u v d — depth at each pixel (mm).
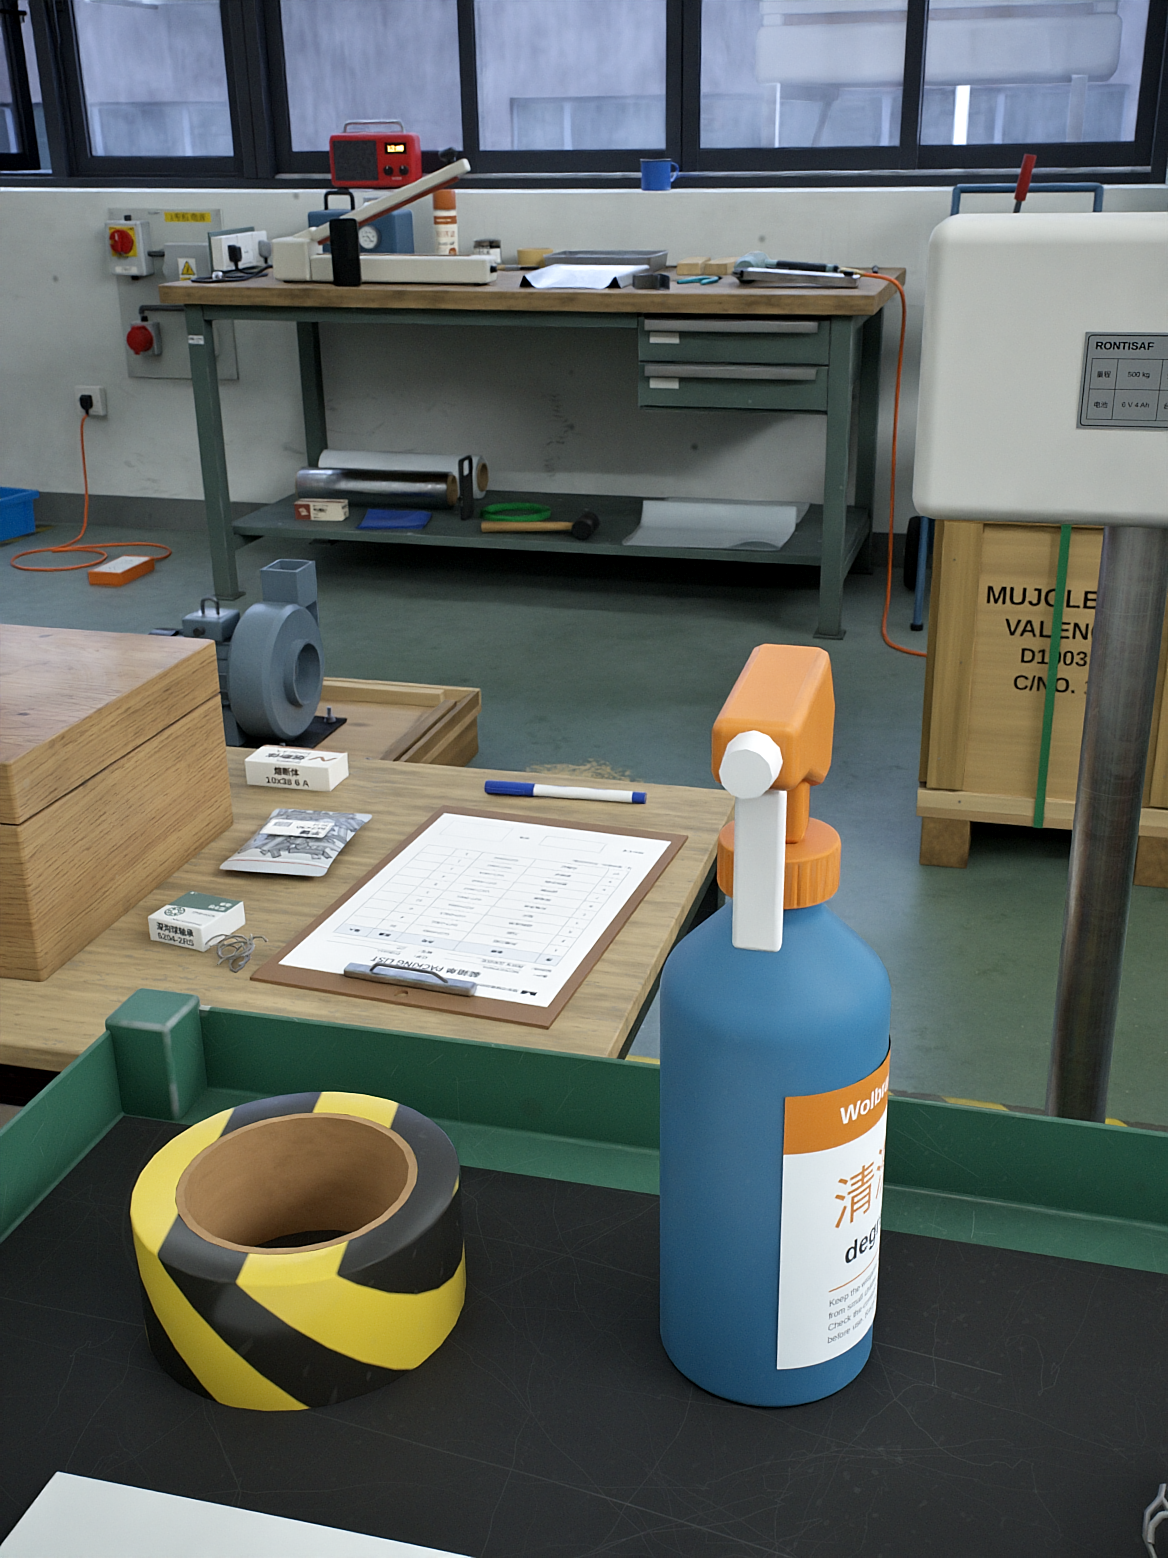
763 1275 515
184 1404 541
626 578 4671
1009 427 901
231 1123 603
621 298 3907
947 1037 2313
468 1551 484
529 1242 615
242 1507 501
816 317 4422
